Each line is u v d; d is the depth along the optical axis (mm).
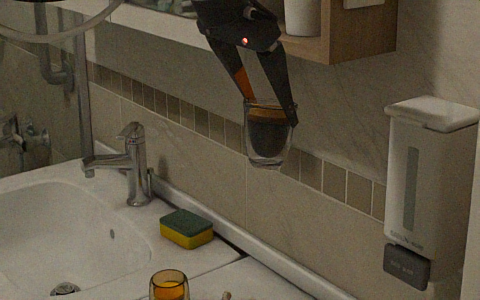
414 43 850
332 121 1004
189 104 1334
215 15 635
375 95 923
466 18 778
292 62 1054
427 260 802
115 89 1602
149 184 1507
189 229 1255
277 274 1167
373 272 992
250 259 1217
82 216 1546
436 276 804
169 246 1267
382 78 906
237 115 1205
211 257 1226
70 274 1464
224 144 1259
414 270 799
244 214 1247
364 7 818
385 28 850
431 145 749
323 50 807
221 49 714
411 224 797
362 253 1004
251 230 1238
